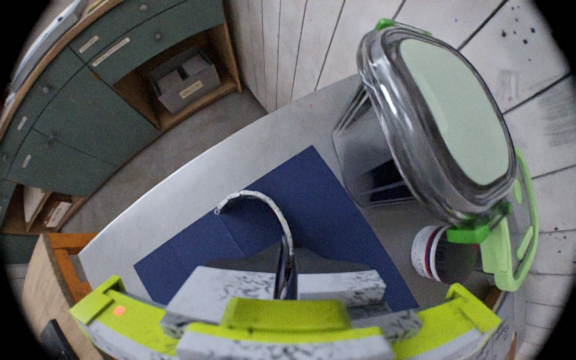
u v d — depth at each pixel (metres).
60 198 0.652
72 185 0.634
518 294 0.145
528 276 0.148
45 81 0.212
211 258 0.127
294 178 0.148
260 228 0.136
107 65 0.408
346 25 0.292
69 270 0.142
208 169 0.143
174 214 0.131
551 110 0.068
